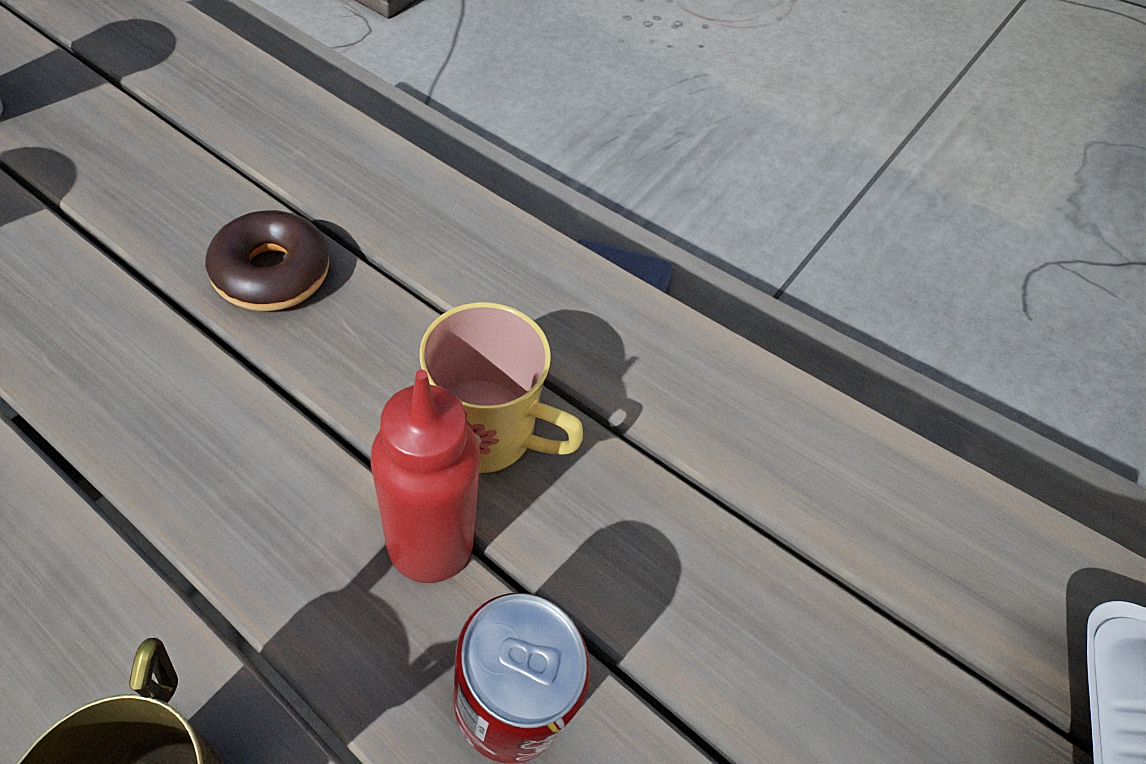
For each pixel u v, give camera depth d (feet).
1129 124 6.215
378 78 4.331
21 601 1.595
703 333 1.994
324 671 1.512
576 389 1.893
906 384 3.169
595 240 3.636
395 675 1.507
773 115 6.356
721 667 1.523
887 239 5.568
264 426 1.828
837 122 6.293
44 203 2.367
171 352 1.951
